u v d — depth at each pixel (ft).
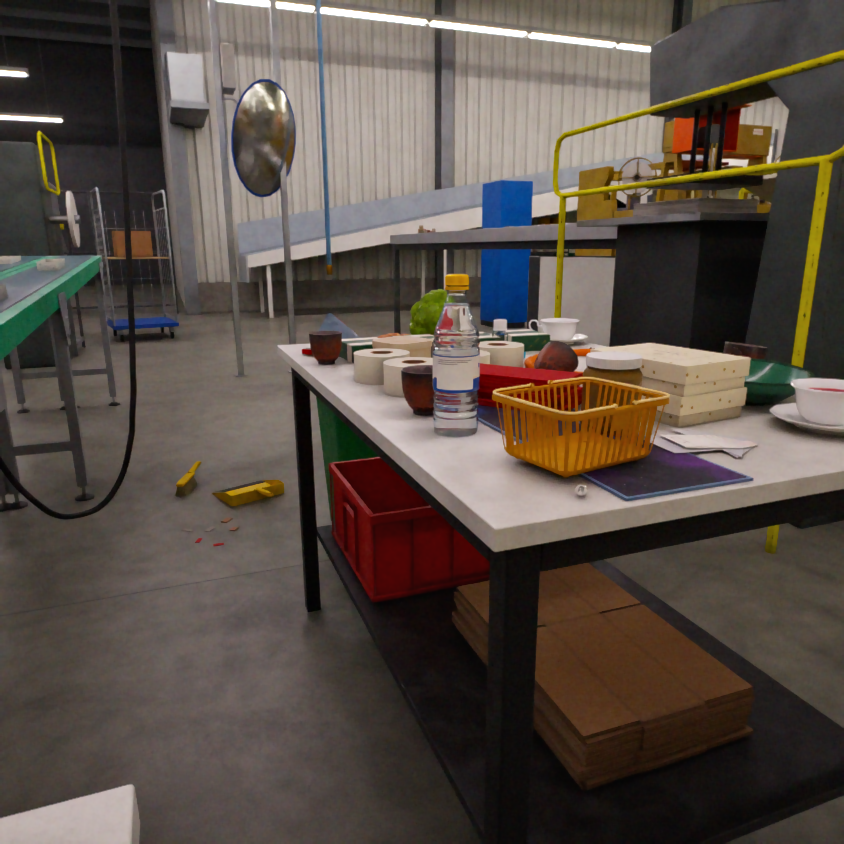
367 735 4.741
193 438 12.235
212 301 36.442
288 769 4.435
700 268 9.069
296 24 34.692
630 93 42.373
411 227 34.735
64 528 8.305
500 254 27.777
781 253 8.013
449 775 3.340
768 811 3.092
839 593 6.640
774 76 6.874
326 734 4.753
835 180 7.285
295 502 9.112
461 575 5.127
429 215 38.749
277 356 21.550
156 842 3.894
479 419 3.232
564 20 39.777
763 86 8.248
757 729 3.618
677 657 3.747
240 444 11.840
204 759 4.526
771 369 3.770
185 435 12.436
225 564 7.329
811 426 2.916
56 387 16.872
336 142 36.723
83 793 4.249
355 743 4.665
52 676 5.419
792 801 3.147
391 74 36.881
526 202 27.622
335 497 5.866
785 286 8.006
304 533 6.133
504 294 28.296
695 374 3.053
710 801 3.150
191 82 29.411
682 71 9.331
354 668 5.499
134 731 4.794
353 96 36.510
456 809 4.111
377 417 3.324
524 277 28.437
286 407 14.591
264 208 36.226
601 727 3.203
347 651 5.732
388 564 4.871
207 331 28.262
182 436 12.370
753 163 21.767
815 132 7.449
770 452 2.721
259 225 35.547
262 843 3.884
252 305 37.250
